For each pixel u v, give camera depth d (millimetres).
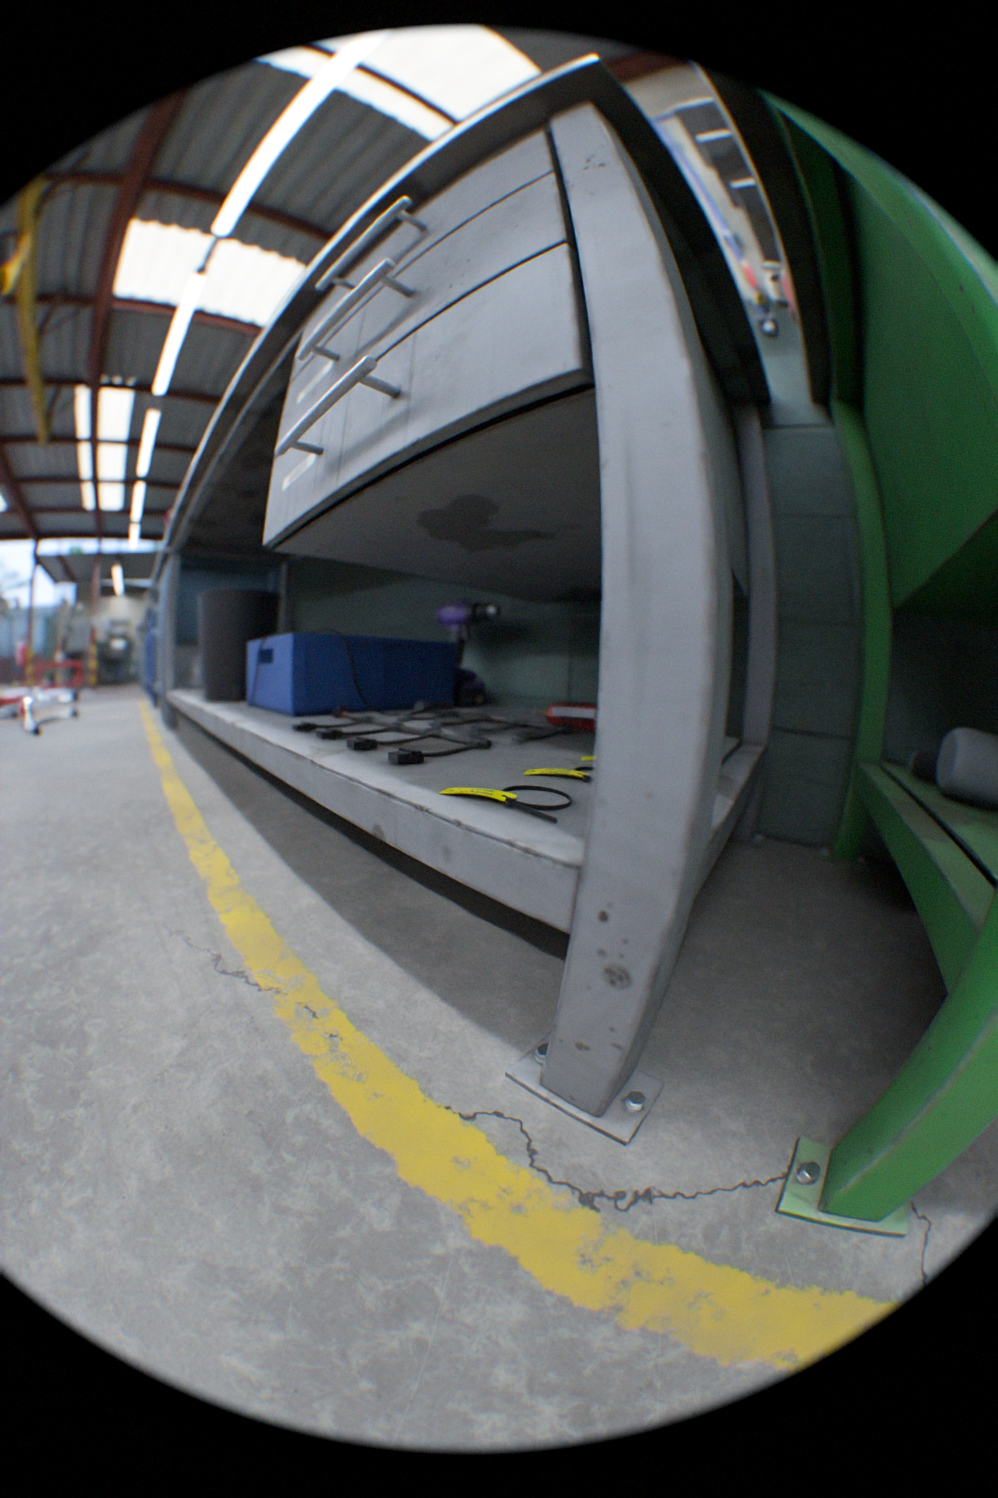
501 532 421
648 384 129
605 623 166
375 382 230
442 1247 102
